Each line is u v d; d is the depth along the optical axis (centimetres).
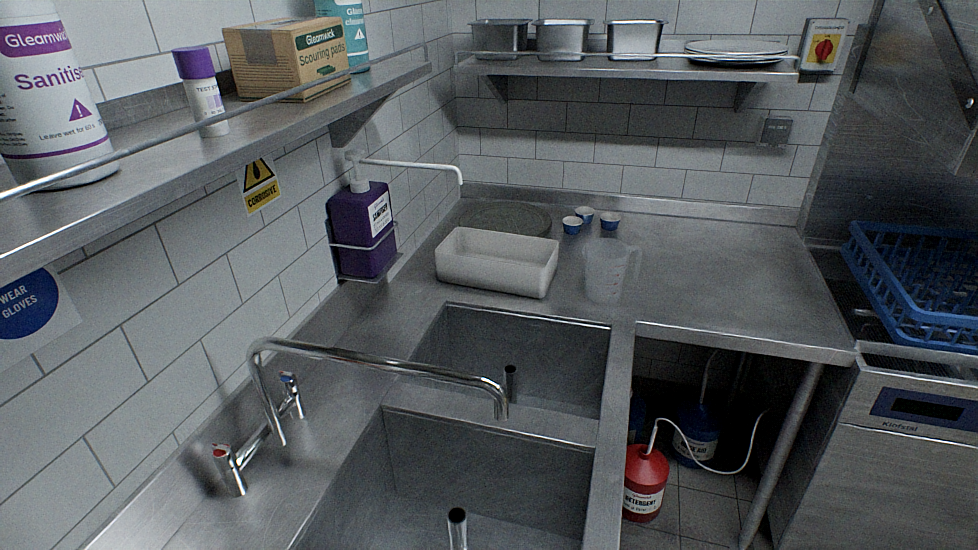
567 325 131.2
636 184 183.6
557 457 99.3
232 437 93.0
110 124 65.6
